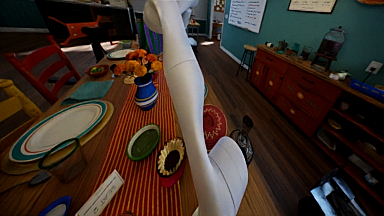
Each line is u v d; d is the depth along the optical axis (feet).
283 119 5.389
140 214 1.015
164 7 0.833
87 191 1.081
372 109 3.734
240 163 0.618
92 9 9.422
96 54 4.710
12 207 0.942
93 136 1.477
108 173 1.206
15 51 6.498
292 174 3.464
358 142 3.417
